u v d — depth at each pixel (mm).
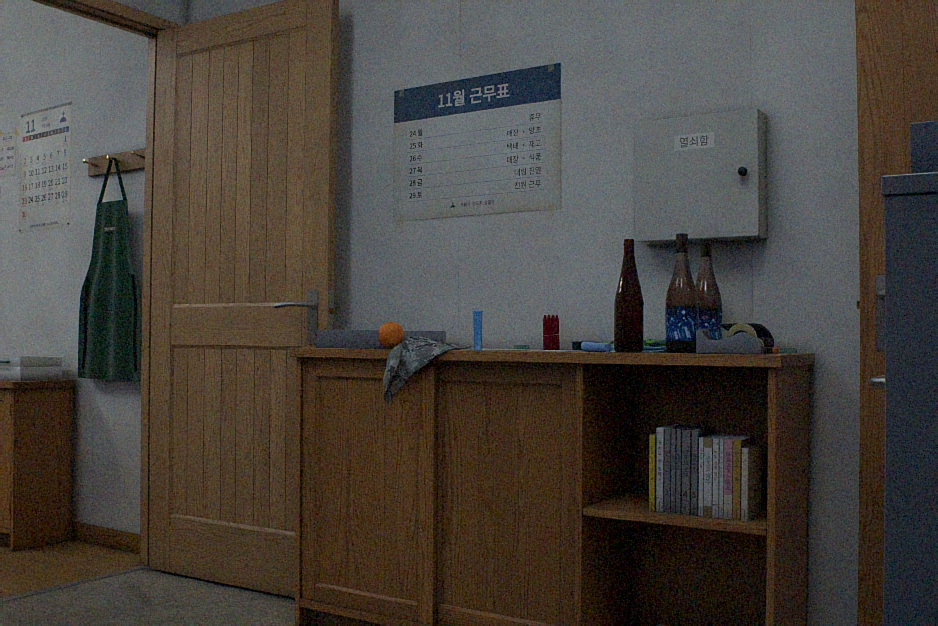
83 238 4017
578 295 2741
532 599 2443
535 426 2451
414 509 2624
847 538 2321
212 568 3336
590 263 2723
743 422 2449
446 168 3000
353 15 3227
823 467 2357
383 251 3131
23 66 4309
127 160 3840
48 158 4172
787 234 2421
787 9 2431
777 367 2067
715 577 2478
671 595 2542
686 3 2582
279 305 3120
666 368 2568
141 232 3806
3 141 4379
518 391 2481
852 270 2331
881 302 2190
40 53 4236
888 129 2190
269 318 3223
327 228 3103
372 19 3182
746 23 2490
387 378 2571
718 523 2147
